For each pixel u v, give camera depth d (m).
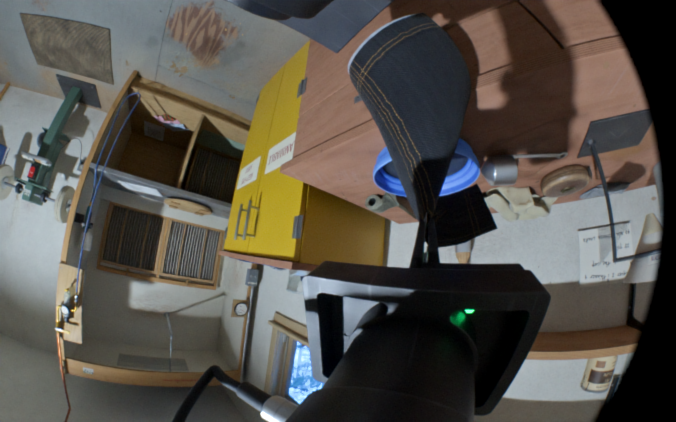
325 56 0.452
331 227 0.613
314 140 0.398
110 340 1.163
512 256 0.389
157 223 1.579
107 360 0.914
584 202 0.209
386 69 0.131
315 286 0.086
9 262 0.792
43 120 1.090
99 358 0.885
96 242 1.257
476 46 0.151
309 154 0.373
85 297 1.119
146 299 1.436
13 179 0.811
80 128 1.370
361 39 0.347
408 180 0.150
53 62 0.752
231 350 1.467
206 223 1.798
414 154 0.135
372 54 0.134
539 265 0.310
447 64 0.112
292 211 0.579
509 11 0.098
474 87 0.148
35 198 0.923
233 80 1.235
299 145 0.440
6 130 0.785
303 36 0.873
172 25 0.784
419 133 0.128
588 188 0.168
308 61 0.526
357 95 0.324
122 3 0.563
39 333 0.857
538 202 0.296
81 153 1.383
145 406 0.955
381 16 0.307
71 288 0.742
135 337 1.303
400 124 0.138
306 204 0.569
